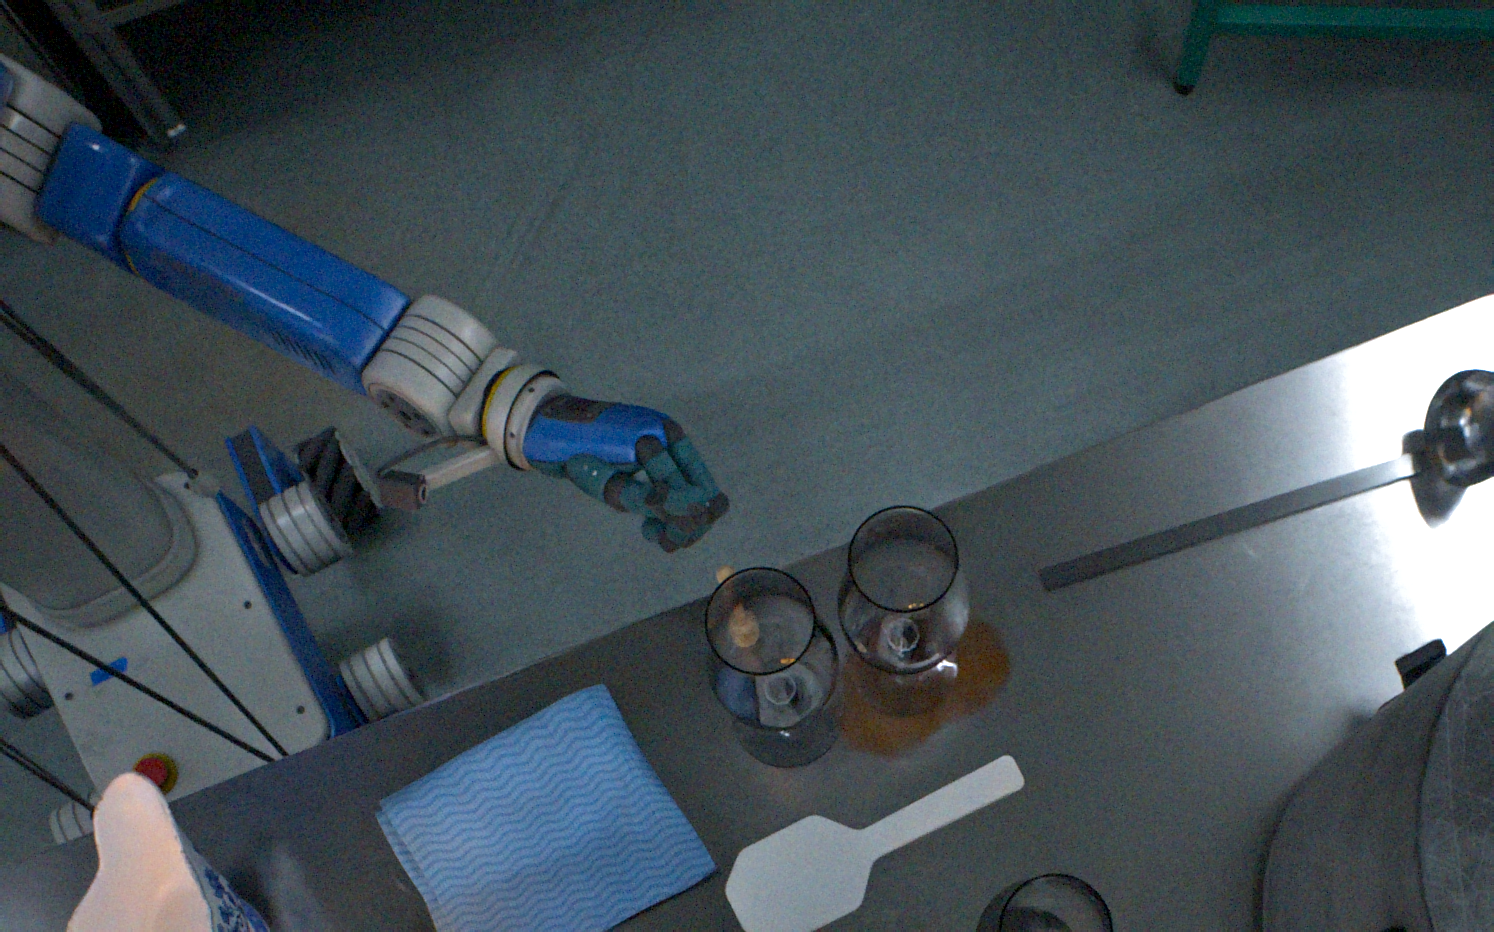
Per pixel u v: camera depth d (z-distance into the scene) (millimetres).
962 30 1910
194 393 1846
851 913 911
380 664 1509
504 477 1834
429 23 1909
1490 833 601
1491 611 936
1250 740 925
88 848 914
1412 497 945
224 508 1484
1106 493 944
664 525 872
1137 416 1846
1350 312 1864
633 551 1822
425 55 1904
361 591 1815
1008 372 1853
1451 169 1888
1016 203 1881
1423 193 1884
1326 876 749
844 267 1869
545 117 1894
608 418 845
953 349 1856
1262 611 935
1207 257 1873
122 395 1846
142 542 1388
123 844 847
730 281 1867
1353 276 1870
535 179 1883
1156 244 1875
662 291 1865
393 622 1810
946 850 916
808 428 1843
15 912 909
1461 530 942
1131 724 926
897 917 910
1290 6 1769
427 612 1812
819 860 909
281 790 919
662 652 931
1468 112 1898
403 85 1898
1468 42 1910
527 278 1866
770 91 1899
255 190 1880
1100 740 924
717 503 861
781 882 908
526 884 906
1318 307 1865
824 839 911
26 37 1638
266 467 1571
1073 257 1872
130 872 856
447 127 1891
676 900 911
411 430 916
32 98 868
